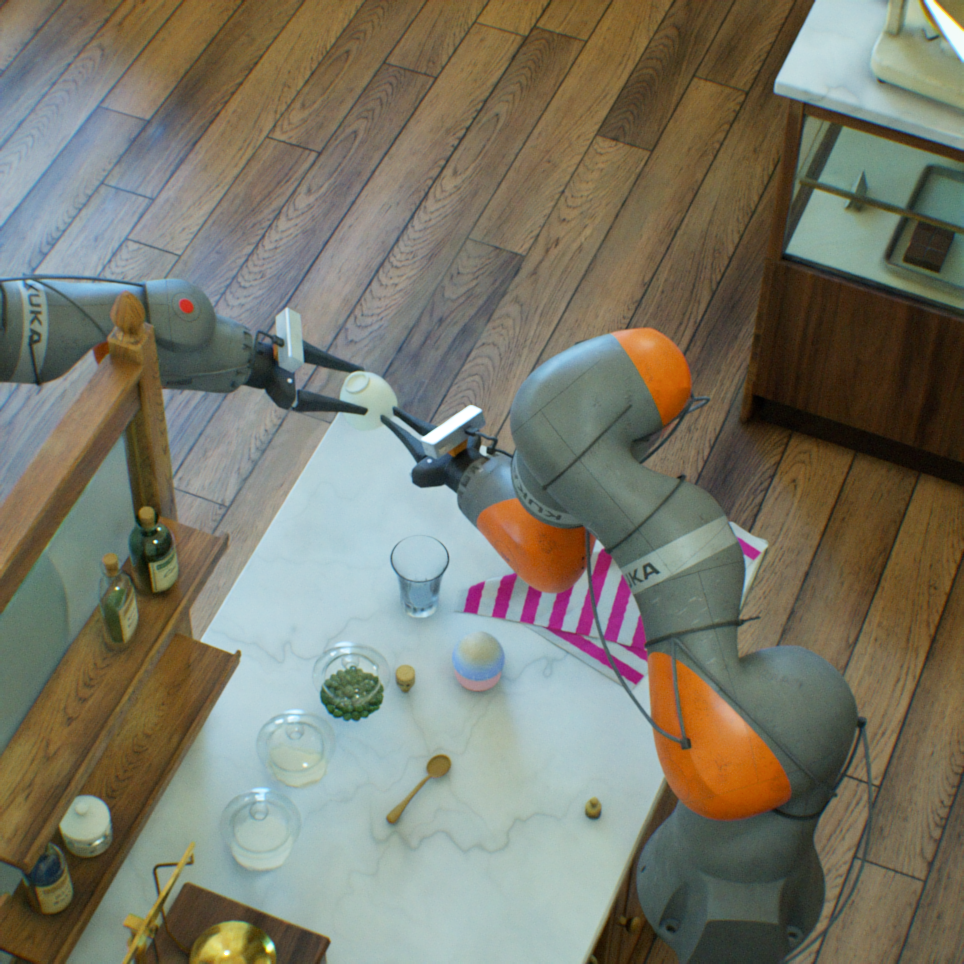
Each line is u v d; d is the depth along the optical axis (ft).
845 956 12.712
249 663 10.211
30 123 16.934
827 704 8.449
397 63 17.443
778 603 14.278
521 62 17.486
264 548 10.623
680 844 9.103
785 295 14.217
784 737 8.358
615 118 17.102
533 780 9.863
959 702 13.831
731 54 17.624
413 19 17.788
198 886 9.227
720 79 17.428
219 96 17.158
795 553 14.531
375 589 10.491
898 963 12.687
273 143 16.834
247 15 17.781
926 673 13.963
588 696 10.148
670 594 8.475
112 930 9.335
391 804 9.768
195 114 17.024
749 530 14.640
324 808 9.745
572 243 16.241
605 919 9.473
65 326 9.619
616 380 8.512
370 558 10.603
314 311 15.757
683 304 15.890
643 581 8.539
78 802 8.590
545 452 8.495
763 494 14.831
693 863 9.056
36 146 16.772
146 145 16.796
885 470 14.987
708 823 8.957
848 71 13.000
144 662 8.315
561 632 10.361
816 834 13.221
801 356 14.547
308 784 9.606
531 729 10.030
